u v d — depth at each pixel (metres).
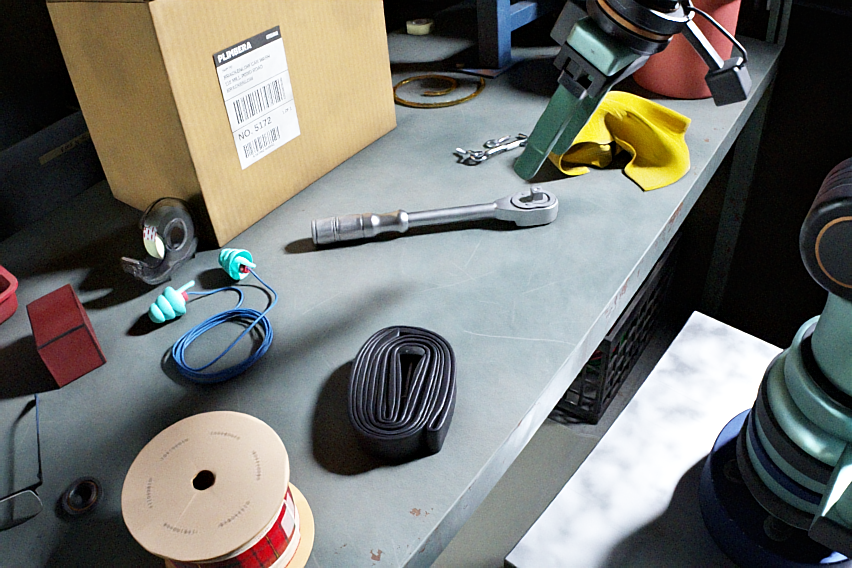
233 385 0.510
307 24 0.658
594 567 0.502
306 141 0.722
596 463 0.585
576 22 0.387
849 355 0.367
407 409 0.447
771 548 0.448
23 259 0.689
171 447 0.376
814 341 0.407
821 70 3.188
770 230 2.036
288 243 0.663
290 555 0.379
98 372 0.531
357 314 0.568
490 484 0.471
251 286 0.611
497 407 0.474
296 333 0.554
